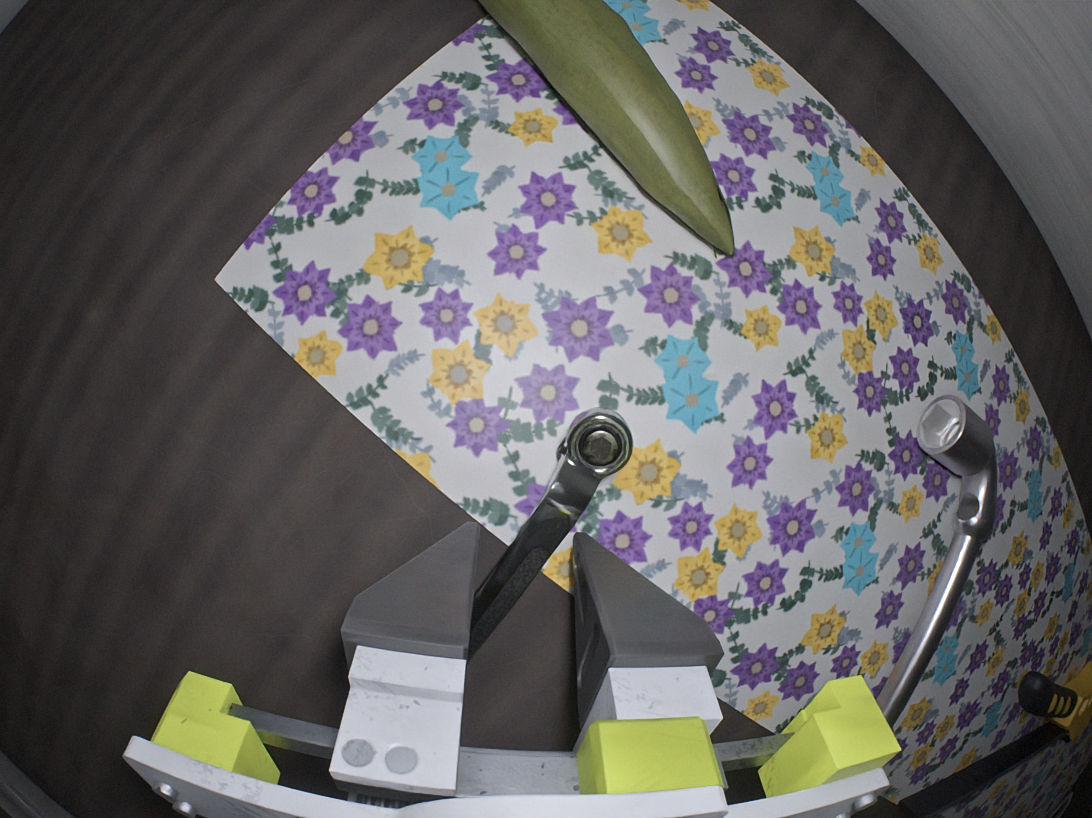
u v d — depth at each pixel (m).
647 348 0.163
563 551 0.161
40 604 0.140
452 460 0.157
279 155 0.151
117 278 0.145
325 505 0.154
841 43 0.174
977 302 0.180
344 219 0.153
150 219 0.146
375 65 0.154
